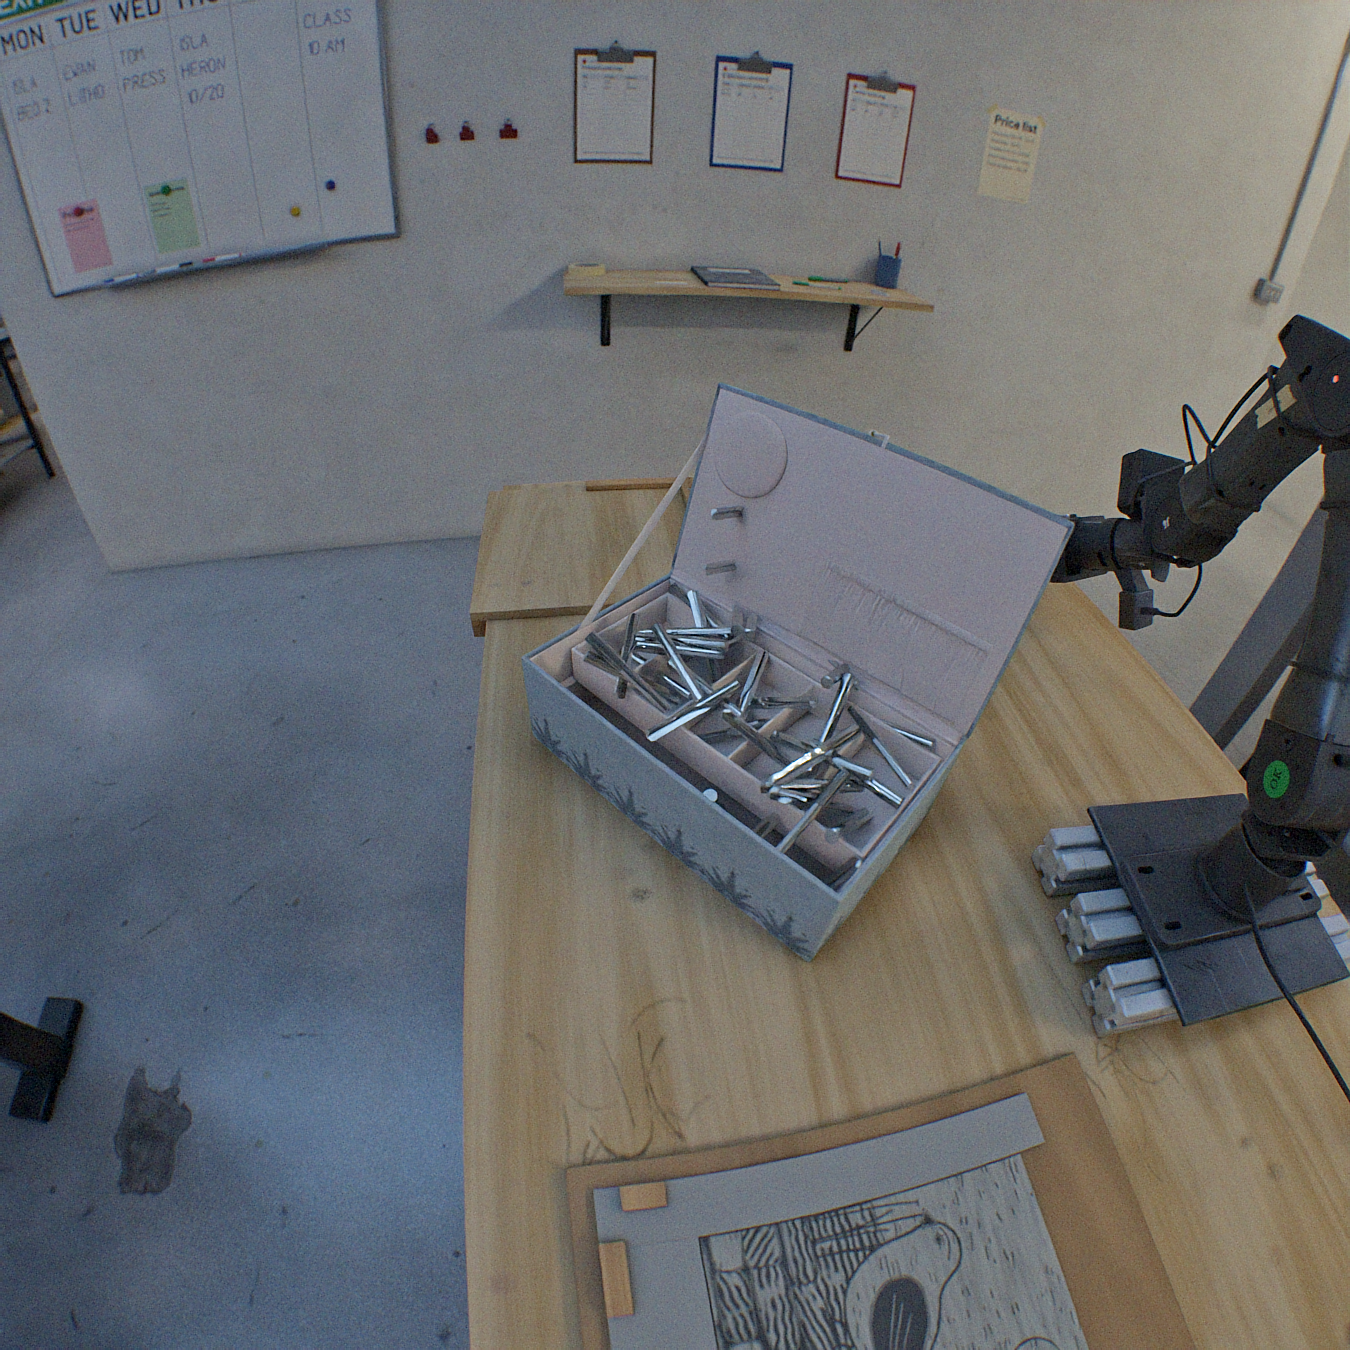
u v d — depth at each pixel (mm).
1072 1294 254
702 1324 254
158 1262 712
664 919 450
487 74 1415
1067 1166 310
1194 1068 352
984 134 1663
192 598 2066
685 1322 254
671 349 2060
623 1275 269
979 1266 270
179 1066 974
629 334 2006
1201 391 2386
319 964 1180
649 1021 393
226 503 2117
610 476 2342
